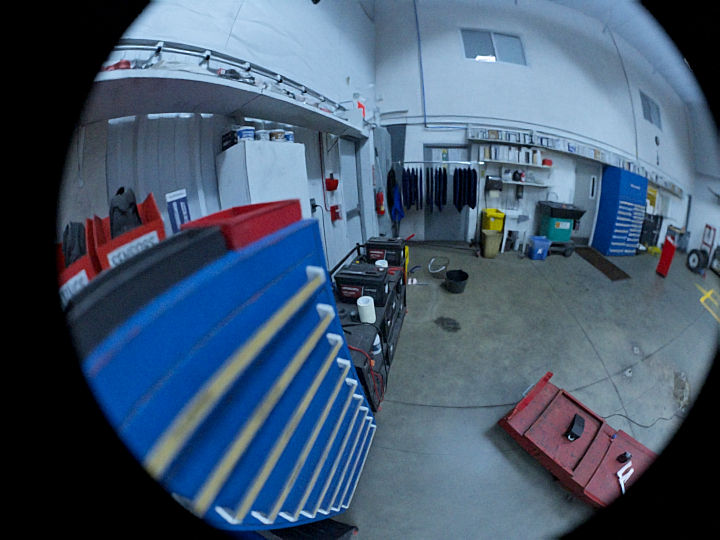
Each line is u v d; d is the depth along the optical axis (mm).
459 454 681
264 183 716
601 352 1008
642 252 2548
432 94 3277
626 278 1889
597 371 852
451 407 1061
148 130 229
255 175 657
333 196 1855
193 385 111
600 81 1826
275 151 749
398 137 3700
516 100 2895
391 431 911
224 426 125
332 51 1615
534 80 2567
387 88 3394
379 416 1031
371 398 901
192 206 557
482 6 1975
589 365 961
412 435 873
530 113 2916
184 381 100
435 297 2455
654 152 1683
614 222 2528
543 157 3199
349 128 1549
